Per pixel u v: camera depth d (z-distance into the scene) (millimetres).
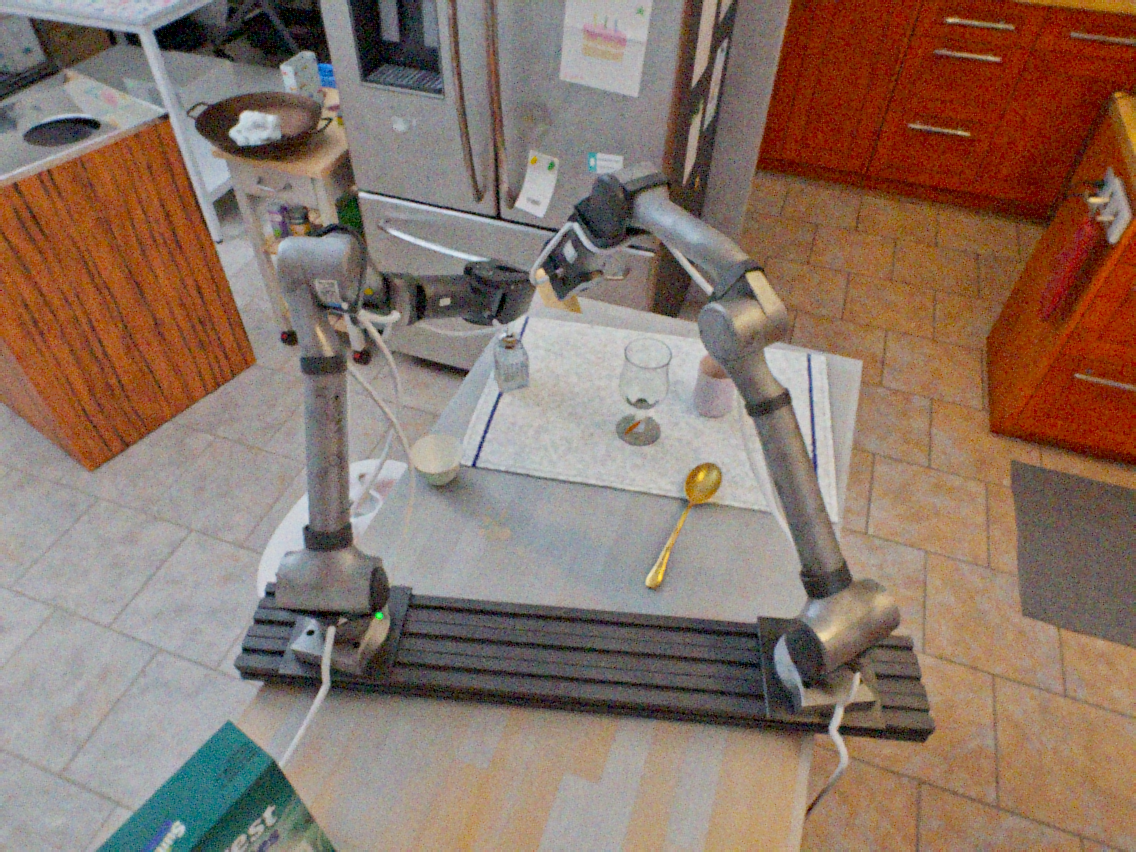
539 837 824
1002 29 2976
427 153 2047
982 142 3265
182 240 2289
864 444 2492
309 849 708
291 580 840
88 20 2702
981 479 2392
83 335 2163
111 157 2015
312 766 874
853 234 3376
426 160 2063
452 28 1686
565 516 1126
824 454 1211
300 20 4508
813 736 903
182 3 2763
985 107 3178
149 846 543
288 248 758
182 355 2466
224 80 3746
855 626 803
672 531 1109
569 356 1370
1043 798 1732
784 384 1324
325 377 792
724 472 1183
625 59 1696
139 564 2147
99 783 1737
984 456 2460
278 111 2317
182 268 2330
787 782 866
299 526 1467
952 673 1941
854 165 3525
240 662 918
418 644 937
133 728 1825
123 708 1859
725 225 2757
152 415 2470
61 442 2359
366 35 1925
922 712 890
